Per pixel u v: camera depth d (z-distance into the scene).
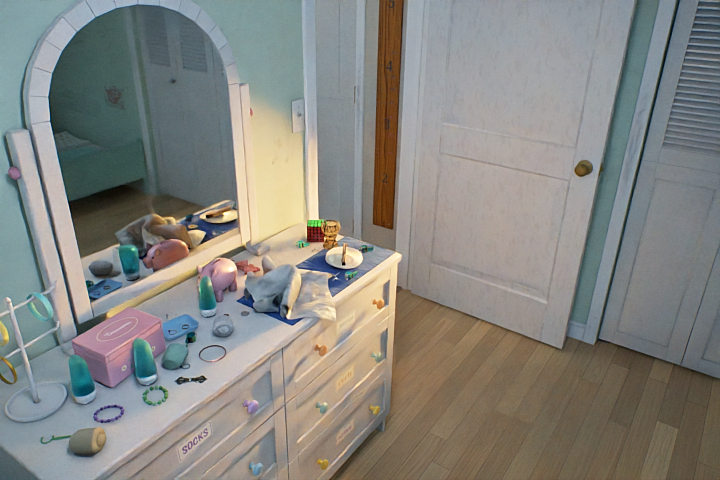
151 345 1.400
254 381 1.458
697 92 2.270
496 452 2.214
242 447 1.490
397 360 2.717
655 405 2.466
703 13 2.172
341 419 1.922
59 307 1.408
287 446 1.679
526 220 2.674
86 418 1.237
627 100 2.388
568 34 2.287
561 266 2.646
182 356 1.386
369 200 3.356
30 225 1.313
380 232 3.394
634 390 2.552
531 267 2.743
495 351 2.793
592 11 2.210
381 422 2.282
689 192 2.412
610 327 2.821
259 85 1.852
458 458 2.184
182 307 1.638
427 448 2.227
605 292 2.719
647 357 2.769
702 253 2.464
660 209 2.499
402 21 2.833
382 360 2.086
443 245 3.007
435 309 3.124
